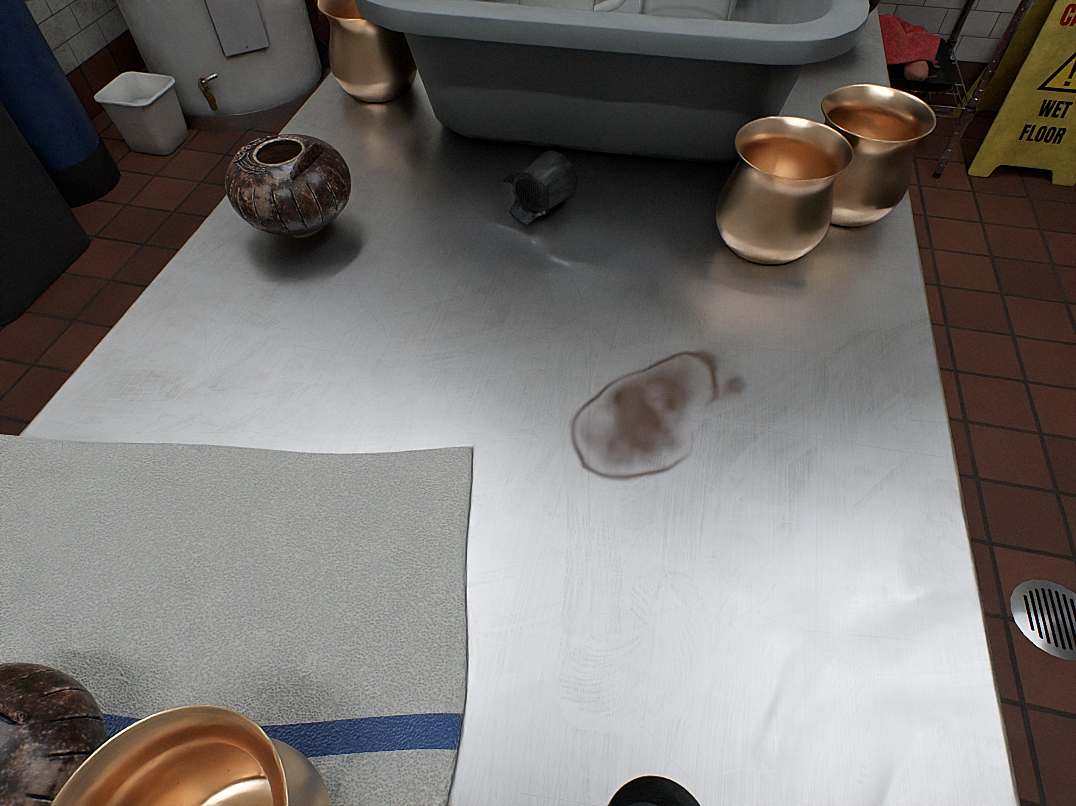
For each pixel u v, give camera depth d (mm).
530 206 550
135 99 2183
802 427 425
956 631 346
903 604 354
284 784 231
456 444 417
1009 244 1905
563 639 343
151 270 1842
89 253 1885
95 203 2026
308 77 2367
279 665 333
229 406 435
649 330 477
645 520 384
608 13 491
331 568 364
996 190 2061
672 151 586
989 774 306
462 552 368
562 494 395
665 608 353
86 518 383
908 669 334
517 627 347
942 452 413
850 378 449
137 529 379
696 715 321
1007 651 1214
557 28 484
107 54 2329
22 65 1744
